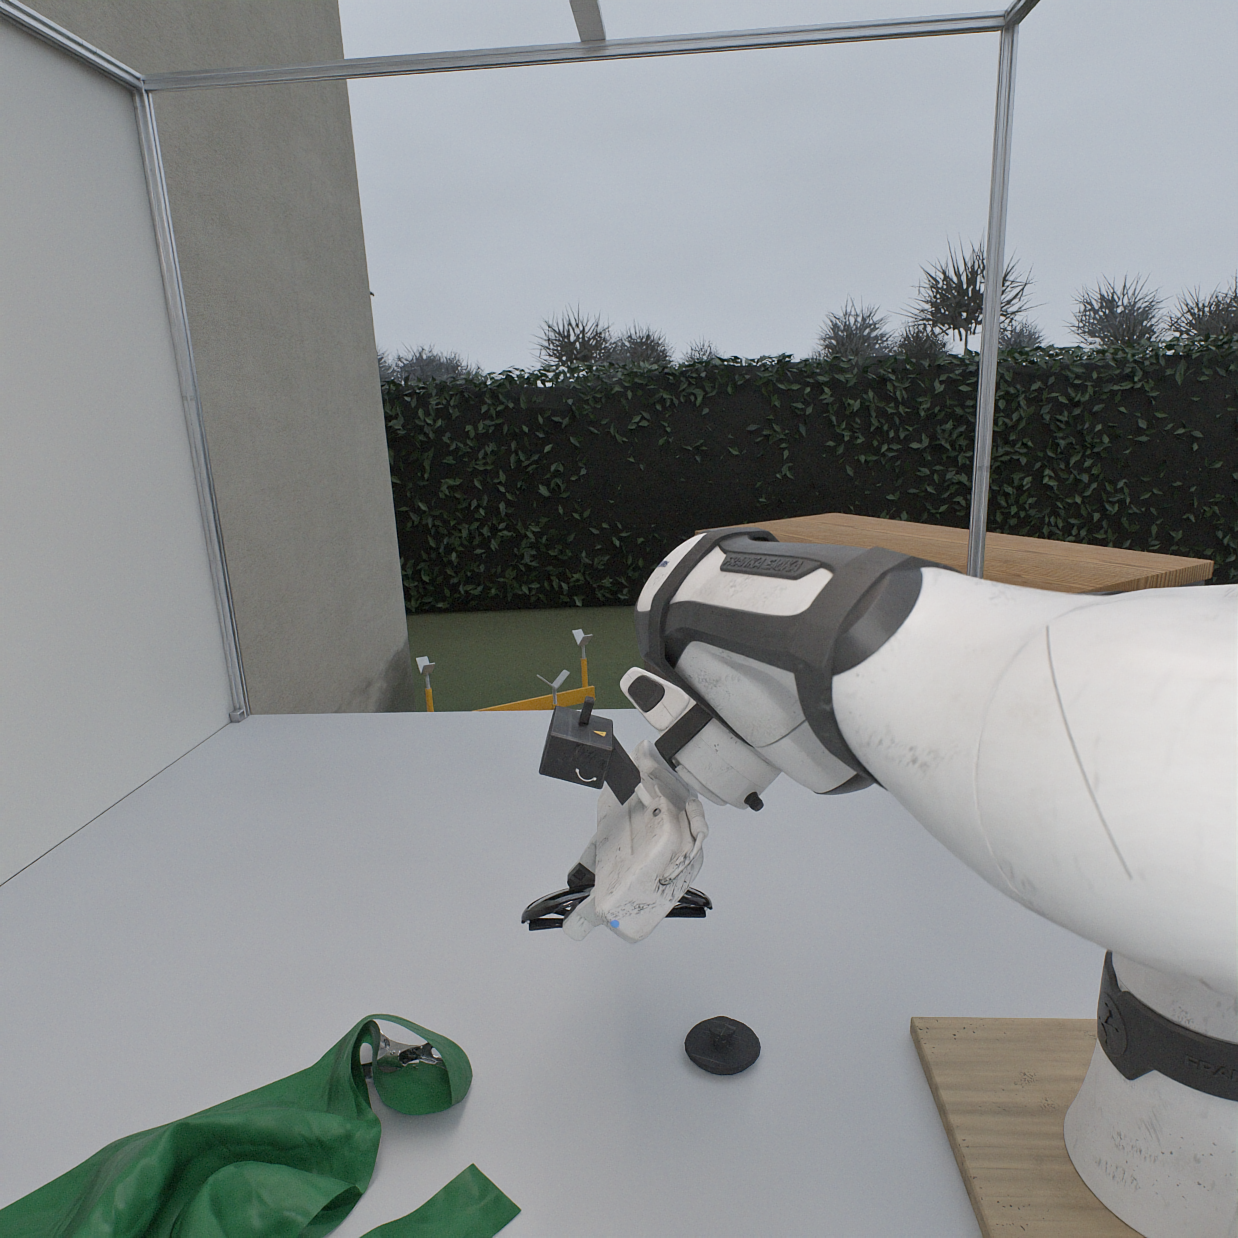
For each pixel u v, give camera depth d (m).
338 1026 0.747
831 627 0.321
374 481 3.363
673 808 0.592
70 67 1.147
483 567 5.653
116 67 1.218
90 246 1.178
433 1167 0.604
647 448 5.428
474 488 5.556
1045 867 0.238
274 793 1.215
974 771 0.264
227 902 0.946
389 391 5.399
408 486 5.529
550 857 1.012
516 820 1.106
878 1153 0.600
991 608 0.297
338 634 2.938
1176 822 0.195
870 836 1.028
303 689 2.638
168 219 1.327
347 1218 0.569
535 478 5.517
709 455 5.424
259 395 2.405
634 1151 0.610
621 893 0.540
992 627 0.287
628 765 0.616
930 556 1.810
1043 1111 0.609
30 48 1.077
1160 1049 0.499
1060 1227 0.525
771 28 1.196
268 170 2.507
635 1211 0.565
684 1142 0.616
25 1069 0.713
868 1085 0.659
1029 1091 0.627
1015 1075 0.642
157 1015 0.771
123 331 1.244
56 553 1.102
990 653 0.278
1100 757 0.216
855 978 0.780
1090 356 5.362
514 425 5.435
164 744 1.318
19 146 1.055
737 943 0.838
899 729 0.299
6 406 1.026
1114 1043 0.530
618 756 0.612
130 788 1.236
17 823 1.028
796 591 0.362
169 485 1.346
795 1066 0.681
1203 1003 0.481
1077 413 5.283
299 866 1.015
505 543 5.661
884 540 2.026
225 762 1.332
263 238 2.461
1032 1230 0.524
